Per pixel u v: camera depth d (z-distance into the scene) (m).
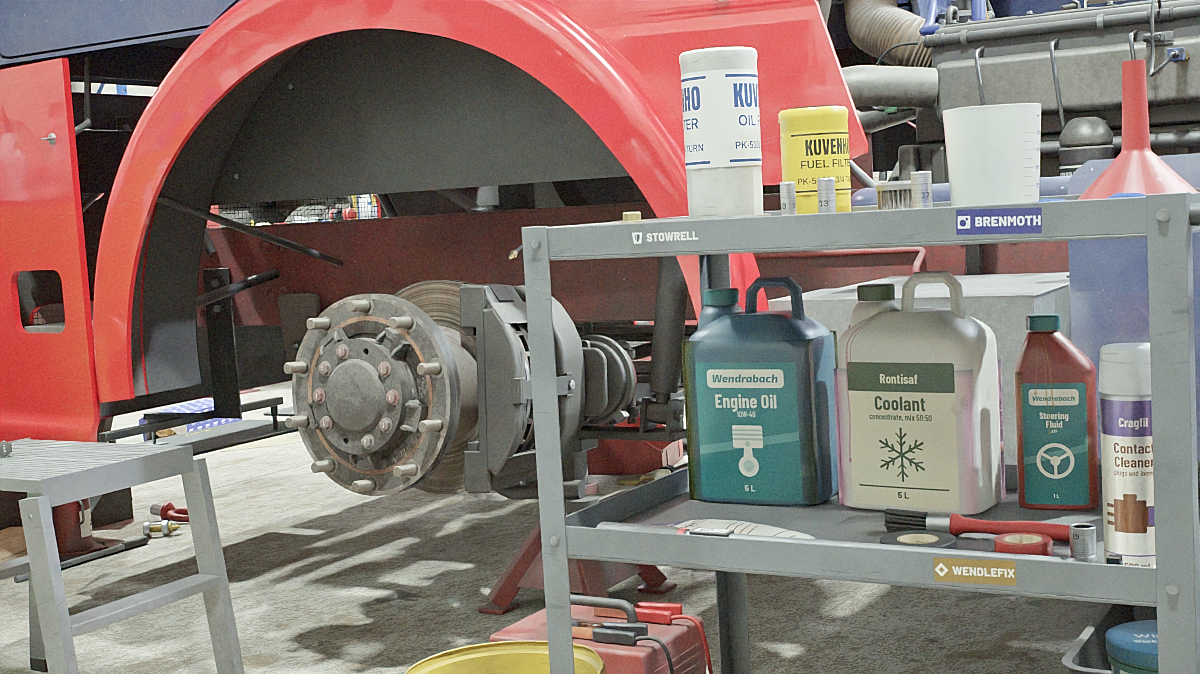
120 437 3.751
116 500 4.608
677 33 2.424
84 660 3.130
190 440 4.137
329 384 2.713
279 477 5.258
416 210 5.067
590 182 3.650
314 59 3.092
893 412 1.857
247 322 3.942
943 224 1.474
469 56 2.892
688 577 3.520
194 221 3.271
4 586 3.846
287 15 2.735
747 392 1.952
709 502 2.001
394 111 3.000
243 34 2.794
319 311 3.737
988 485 1.848
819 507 1.928
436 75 2.937
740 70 1.967
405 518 4.409
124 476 2.627
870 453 1.882
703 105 1.972
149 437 6.295
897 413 1.854
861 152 2.344
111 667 3.067
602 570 3.230
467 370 2.820
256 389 8.042
